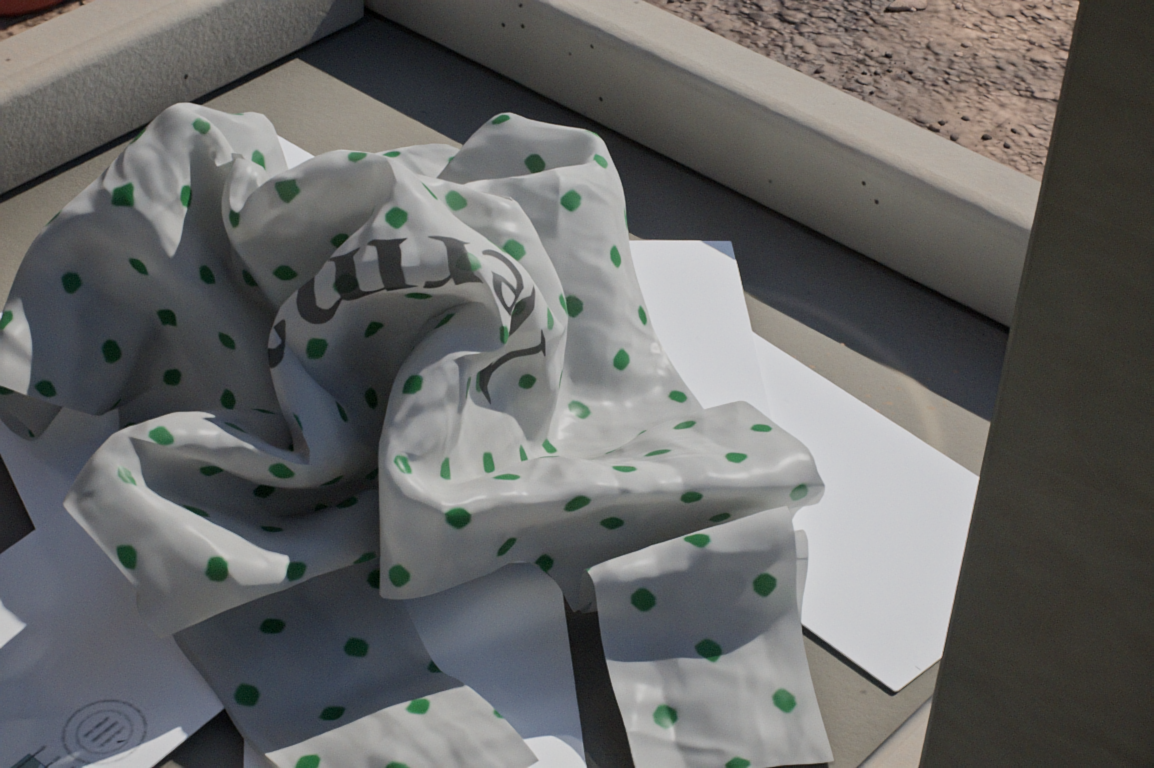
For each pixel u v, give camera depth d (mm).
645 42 823
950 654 306
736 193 825
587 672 628
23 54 794
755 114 795
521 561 653
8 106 779
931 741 317
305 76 877
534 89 868
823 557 667
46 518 662
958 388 738
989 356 753
